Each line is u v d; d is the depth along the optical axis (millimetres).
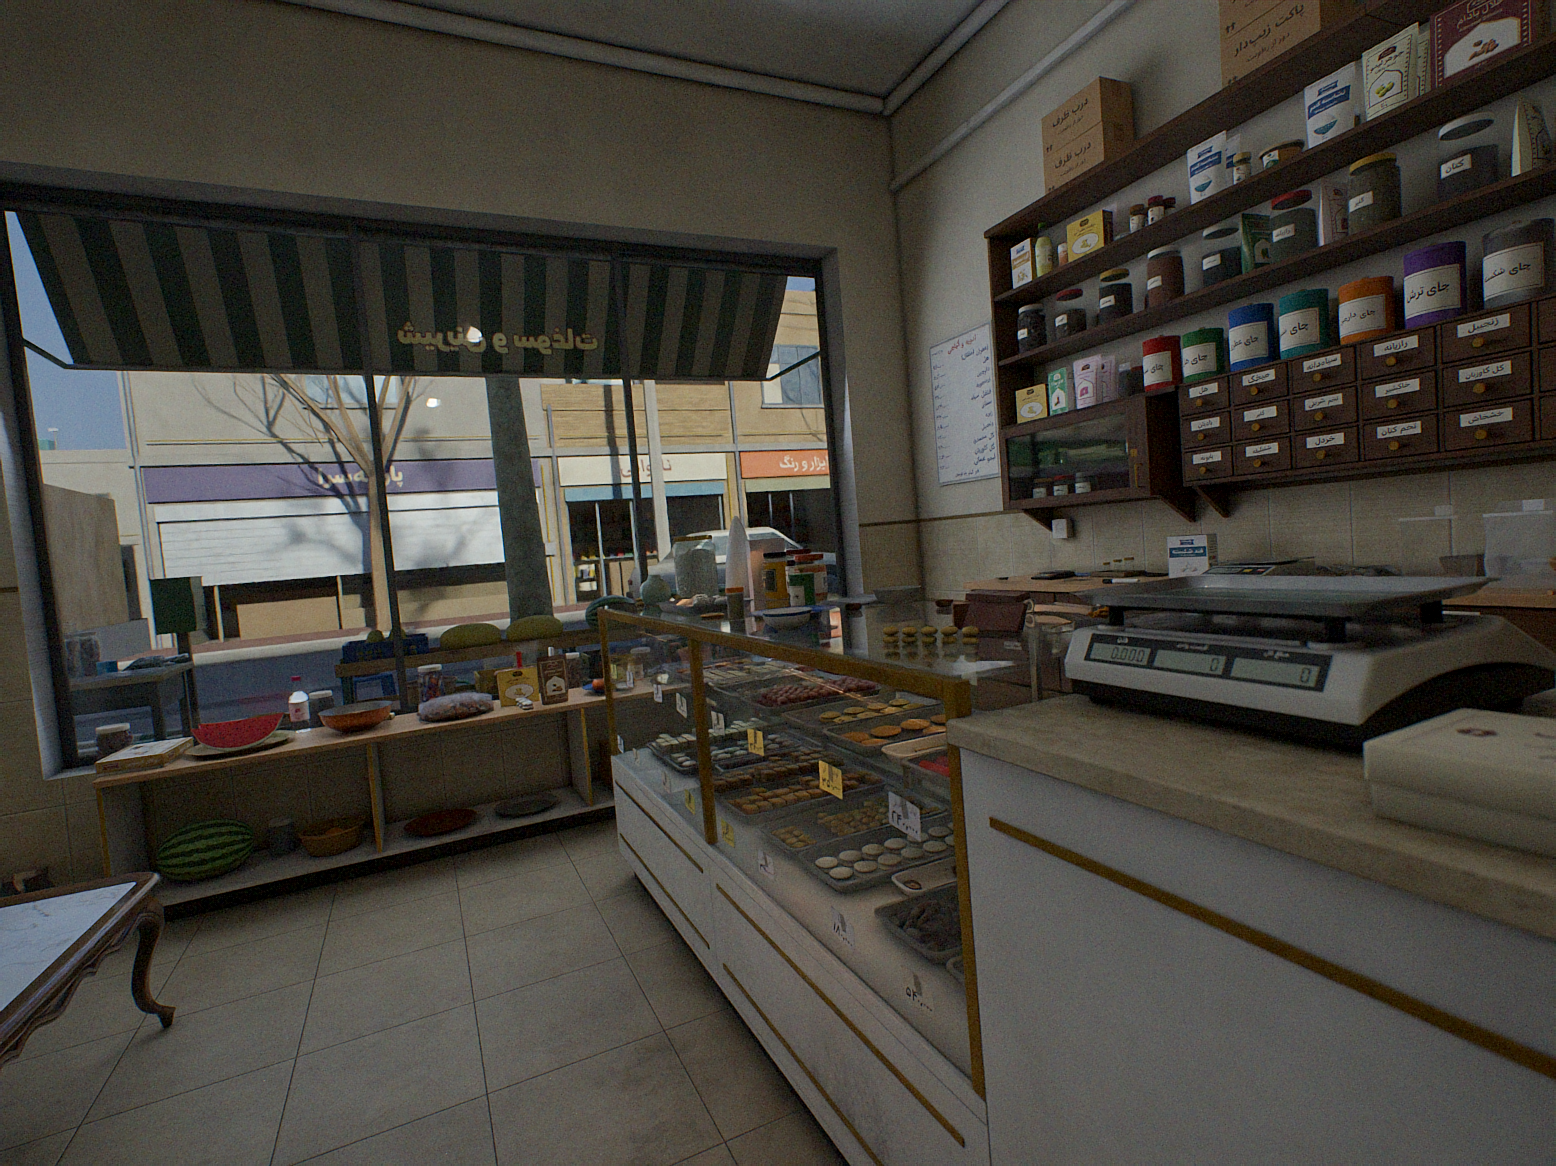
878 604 1957
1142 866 718
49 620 3015
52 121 2871
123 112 2955
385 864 3043
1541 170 1834
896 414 4405
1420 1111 533
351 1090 1775
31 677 2865
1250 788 634
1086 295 3264
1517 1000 480
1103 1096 791
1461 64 1986
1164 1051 717
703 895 1939
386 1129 1643
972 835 940
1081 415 3026
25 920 1871
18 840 2849
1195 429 2667
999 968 919
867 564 4334
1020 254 3361
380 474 3477
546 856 3050
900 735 1717
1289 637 792
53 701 3012
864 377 4314
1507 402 1939
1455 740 549
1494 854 492
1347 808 579
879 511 4364
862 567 4321
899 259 4402
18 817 2848
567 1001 2047
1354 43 2228
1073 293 3167
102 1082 1894
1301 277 2494
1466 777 511
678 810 2132
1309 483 2535
